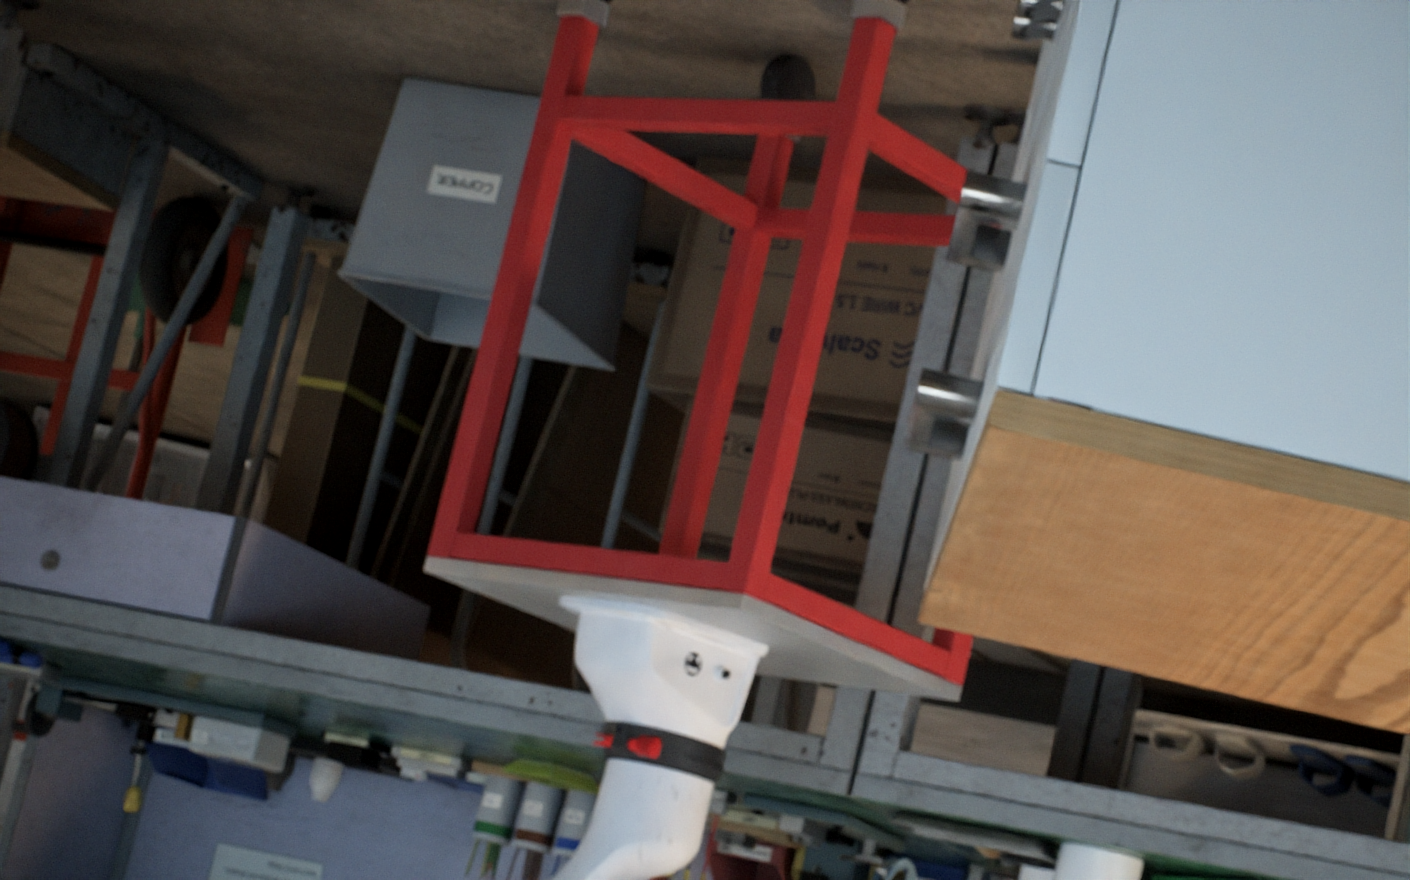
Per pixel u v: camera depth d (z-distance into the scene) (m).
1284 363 2.067
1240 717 8.438
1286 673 2.654
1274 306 2.072
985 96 4.312
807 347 3.743
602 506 5.726
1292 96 2.092
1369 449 2.061
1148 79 2.090
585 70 4.033
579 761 4.512
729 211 4.240
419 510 5.551
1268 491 2.060
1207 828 4.069
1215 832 4.065
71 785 5.225
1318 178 2.085
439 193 4.735
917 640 3.924
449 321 5.013
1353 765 8.073
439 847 5.191
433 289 4.702
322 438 5.572
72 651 4.595
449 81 4.771
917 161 3.866
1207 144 2.085
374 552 5.728
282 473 5.580
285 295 5.512
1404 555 2.149
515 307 3.974
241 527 4.547
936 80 4.294
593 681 3.881
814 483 4.723
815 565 4.704
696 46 4.376
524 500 5.515
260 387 5.485
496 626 5.548
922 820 4.208
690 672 3.872
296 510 5.557
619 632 3.844
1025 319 2.066
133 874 5.334
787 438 3.729
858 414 4.668
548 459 5.541
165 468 8.206
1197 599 2.441
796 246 4.761
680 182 4.171
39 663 4.705
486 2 4.394
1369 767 8.048
